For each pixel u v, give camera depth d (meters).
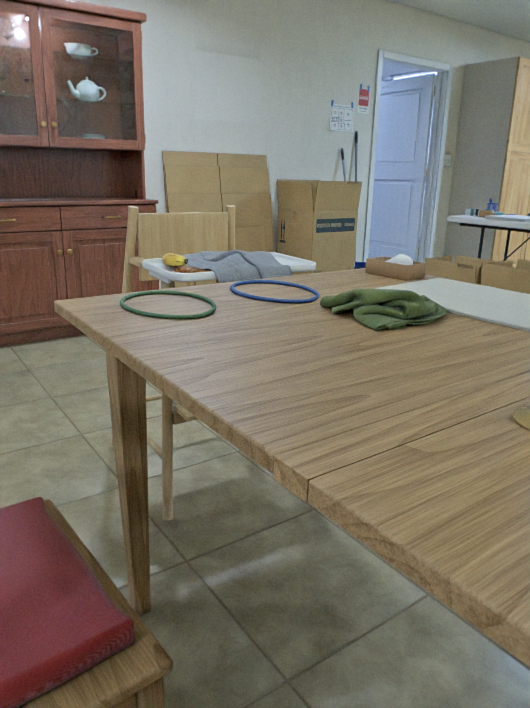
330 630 1.270
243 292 1.225
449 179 5.788
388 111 5.999
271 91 4.303
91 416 2.358
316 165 4.744
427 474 0.491
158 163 3.936
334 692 1.114
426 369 0.759
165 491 1.625
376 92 4.890
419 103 5.641
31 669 0.578
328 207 4.299
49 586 0.697
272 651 1.210
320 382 0.703
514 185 5.477
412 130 5.765
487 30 5.527
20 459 1.992
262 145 4.386
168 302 1.115
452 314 1.071
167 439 1.610
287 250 4.584
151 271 1.530
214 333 0.907
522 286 3.279
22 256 3.131
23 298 3.195
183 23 3.769
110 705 0.597
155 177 3.951
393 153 6.032
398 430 0.576
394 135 5.981
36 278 3.207
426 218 5.825
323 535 1.611
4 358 3.054
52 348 3.245
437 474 0.491
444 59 5.287
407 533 0.409
